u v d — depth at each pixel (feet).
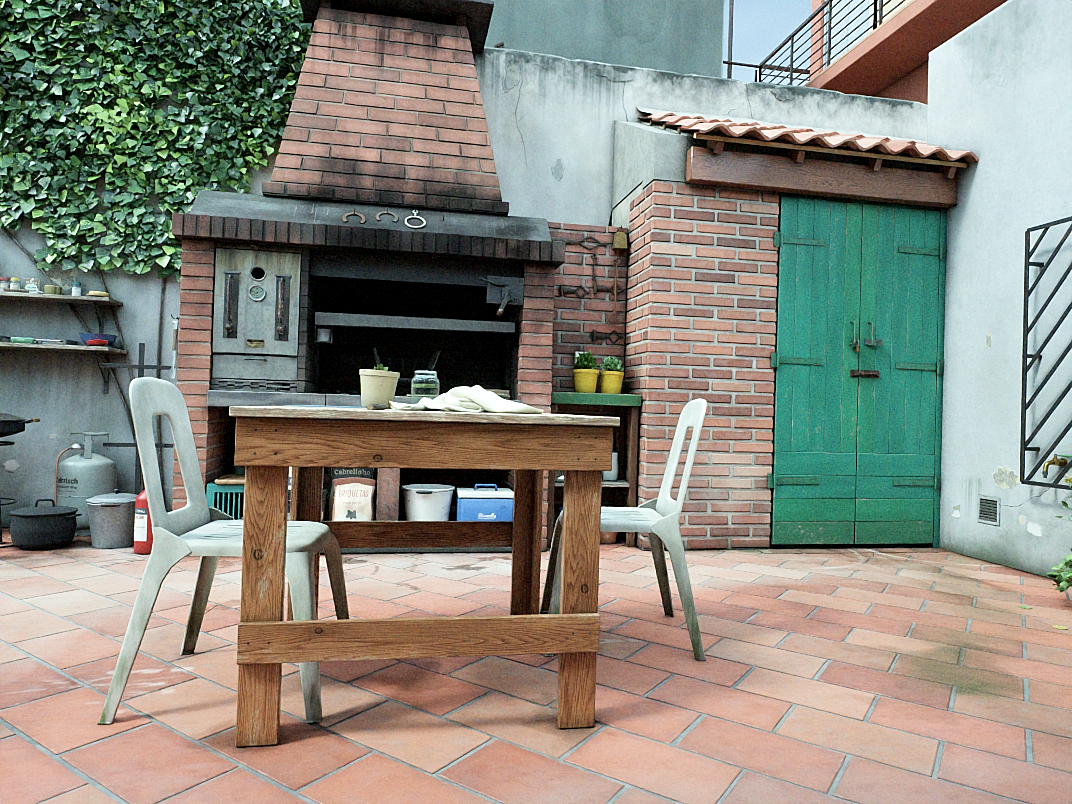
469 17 14.489
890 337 14.724
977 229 14.193
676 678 7.133
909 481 14.752
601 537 14.285
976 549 13.959
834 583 11.452
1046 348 12.588
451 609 9.316
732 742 5.780
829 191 14.167
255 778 5.007
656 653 7.859
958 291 14.626
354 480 12.856
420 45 14.146
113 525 12.356
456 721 6.018
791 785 5.131
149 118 14.623
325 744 5.535
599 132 16.441
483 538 8.537
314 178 13.372
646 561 12.697
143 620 5.886
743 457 14.084
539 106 16.177
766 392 14.198
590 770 5.279
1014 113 13.415
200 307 12.194
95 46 14.292
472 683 6.871
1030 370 12.893
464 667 7.287
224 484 12.211
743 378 14.098
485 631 5.732
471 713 6.178
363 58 13.864
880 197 14.398
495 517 13.106
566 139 16.294
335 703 6.293
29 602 9.054
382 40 14.006
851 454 14.524
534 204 16.141
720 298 14.012
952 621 9.481
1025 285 12.652
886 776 5.303
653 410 13.738
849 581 11.625
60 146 14.071
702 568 12.258
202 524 7.054
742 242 14.114
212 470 12.640
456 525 8.477
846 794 5.031
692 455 7.981
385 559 12.200
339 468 13.372
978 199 14.192
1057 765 5.559
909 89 29.181
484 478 14.871
